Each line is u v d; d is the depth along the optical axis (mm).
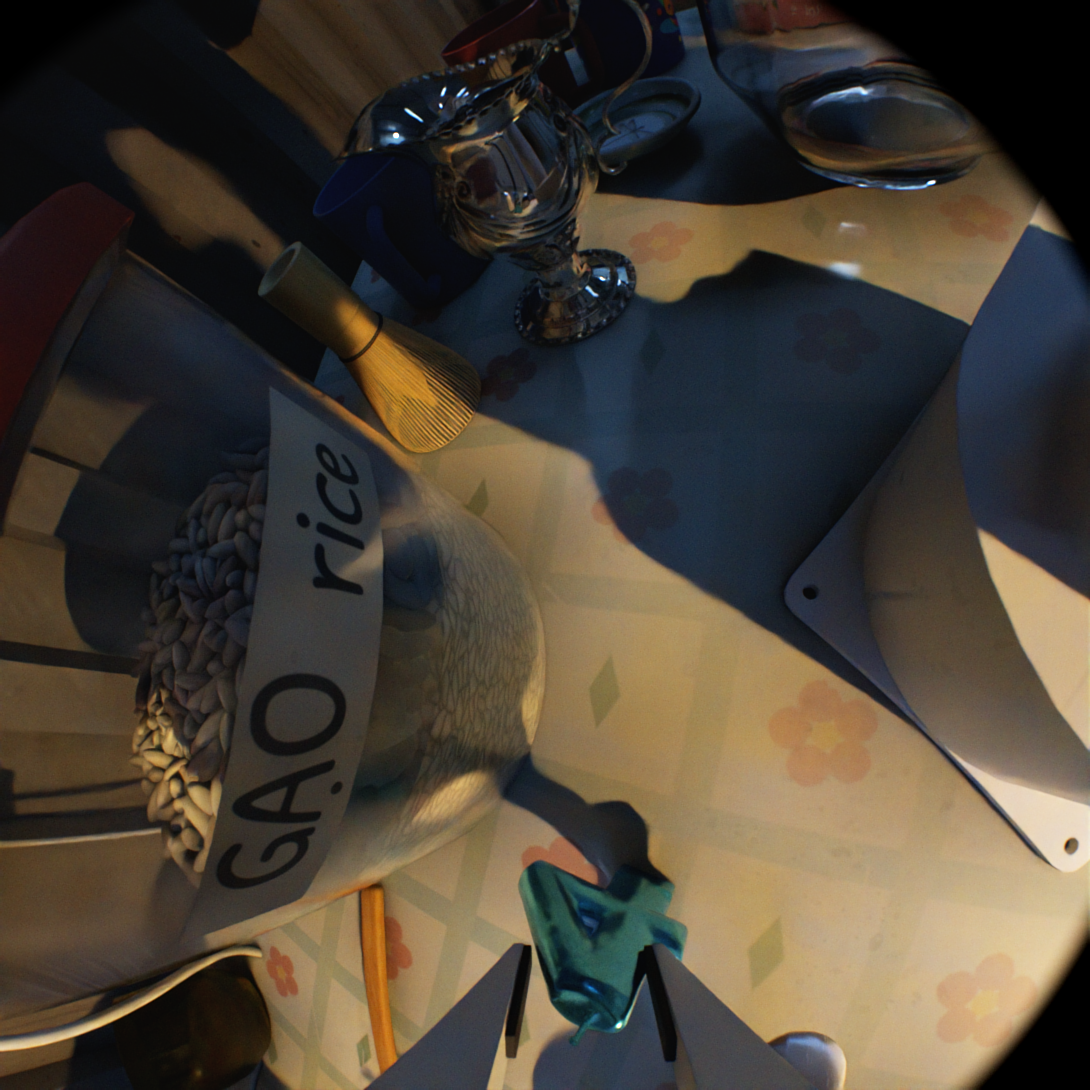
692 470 151
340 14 260
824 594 115
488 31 193
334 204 214
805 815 110
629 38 175
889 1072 70
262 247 281
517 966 83
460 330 237
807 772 112
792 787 114
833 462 123
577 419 182
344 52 294
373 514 87
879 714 104
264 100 239
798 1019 92
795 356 135
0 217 146
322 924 203
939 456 60
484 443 208
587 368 185
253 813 60
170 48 166
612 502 166
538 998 138
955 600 60
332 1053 181
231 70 207
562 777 155
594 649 158
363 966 183
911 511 75
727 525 141
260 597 59
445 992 158
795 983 96
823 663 116
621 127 195
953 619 62
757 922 108
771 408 138
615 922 96
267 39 225
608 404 175
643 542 156
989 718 59
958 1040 63
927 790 91
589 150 119
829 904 99
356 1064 172
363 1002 179
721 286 155
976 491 50
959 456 52
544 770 159
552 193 122
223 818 55
